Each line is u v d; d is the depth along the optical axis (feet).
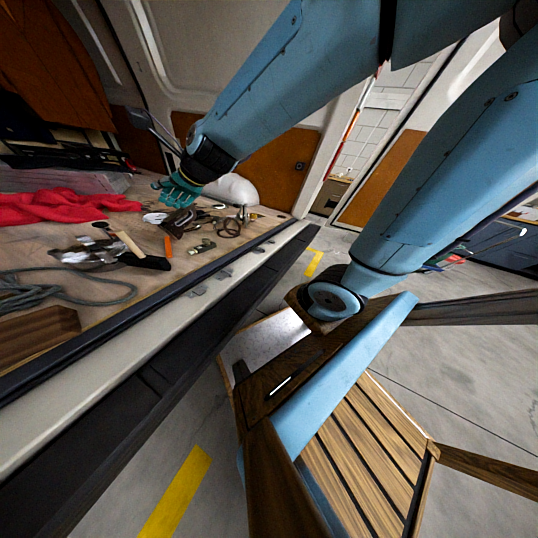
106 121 3.468
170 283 1.185
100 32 2.646
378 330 0.788
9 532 0.463
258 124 0.568
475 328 3.608
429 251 0.525
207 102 2.606
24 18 2.321
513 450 1.895
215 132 0.644
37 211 1.430
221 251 1.646
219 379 1.974
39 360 0.698
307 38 0.359
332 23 0.331
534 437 2.043
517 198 0.383
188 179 0.952
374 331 0.777
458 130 0.337
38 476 0.541
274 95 0.468
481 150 0.320
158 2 2.005
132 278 1.138
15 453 0.538
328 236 7.021
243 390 0.731
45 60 2.620
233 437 1.593
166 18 2.099
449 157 0.356
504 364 2.916
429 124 1.765
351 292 0.800
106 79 3.327
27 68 2.536
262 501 0.235
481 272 6.608
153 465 1.377
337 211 2.960
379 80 6.018
